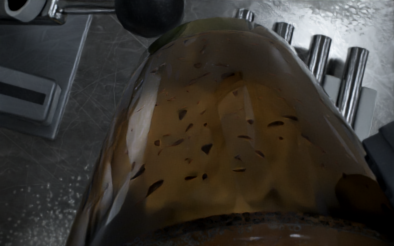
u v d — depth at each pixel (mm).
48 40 360
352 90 388
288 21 413
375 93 399
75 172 365
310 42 393
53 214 359
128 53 382
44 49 359
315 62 384
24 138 360
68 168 364
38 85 321
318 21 419
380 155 74
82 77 373
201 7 398
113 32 381
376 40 429
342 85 393
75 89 371
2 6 293
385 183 73
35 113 319
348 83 390
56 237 358
